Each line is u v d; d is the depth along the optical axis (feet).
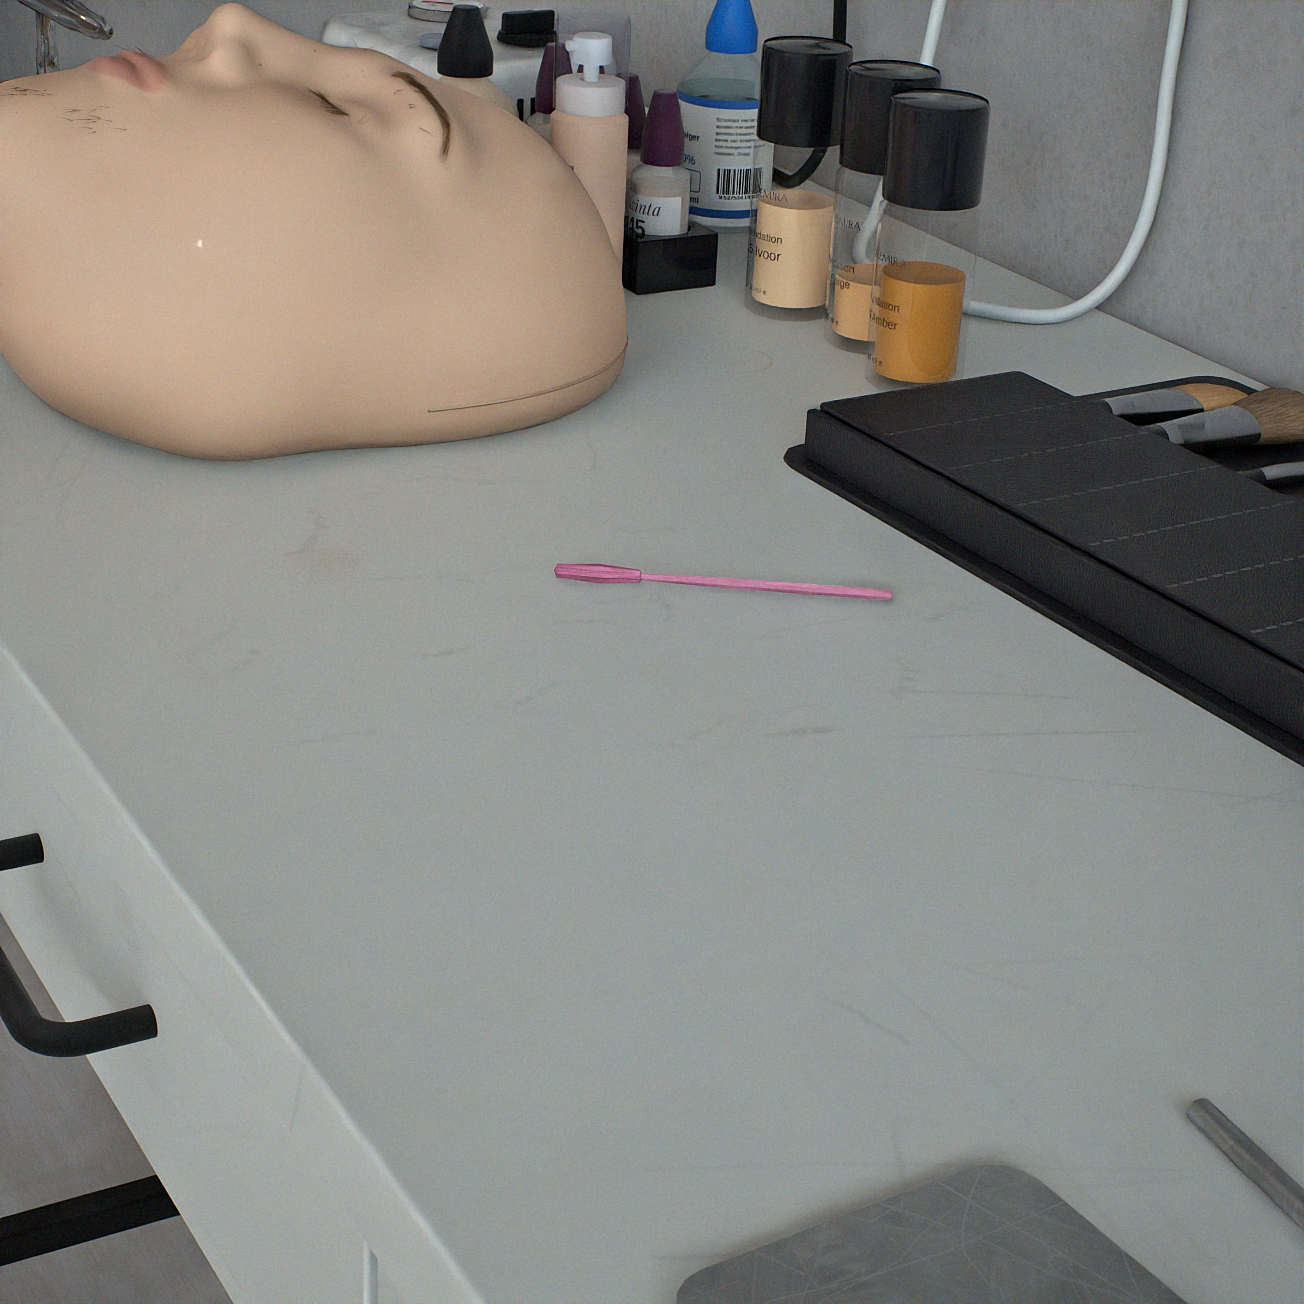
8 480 2.515
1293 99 2.943
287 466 2.588
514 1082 1.605
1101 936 1.806
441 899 1.809
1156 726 2.126
